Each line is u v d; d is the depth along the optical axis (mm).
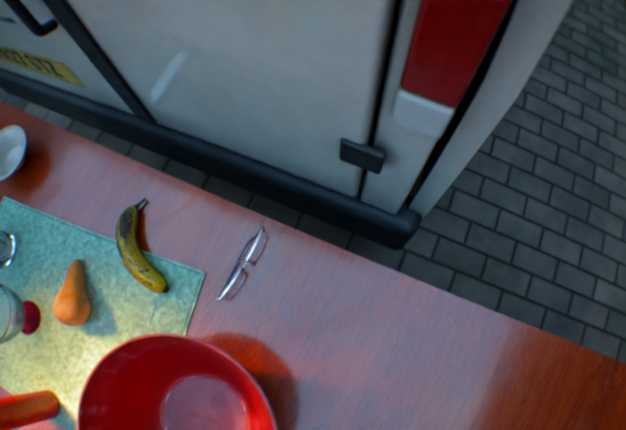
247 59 498
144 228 657
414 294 611
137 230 656
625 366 554
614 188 1417
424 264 1361
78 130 1576
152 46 555
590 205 1400
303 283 623
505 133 1499
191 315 610
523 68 368
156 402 559
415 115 475
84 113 1067
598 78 1580
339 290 618
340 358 588
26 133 730
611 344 1238
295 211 1431
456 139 555
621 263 1326
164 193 674
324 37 398
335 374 581
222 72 556
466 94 689
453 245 1377
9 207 676
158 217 662
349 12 347
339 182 789
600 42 1648
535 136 1493
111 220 663
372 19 344
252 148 812
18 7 479
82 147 710
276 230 648
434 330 594
